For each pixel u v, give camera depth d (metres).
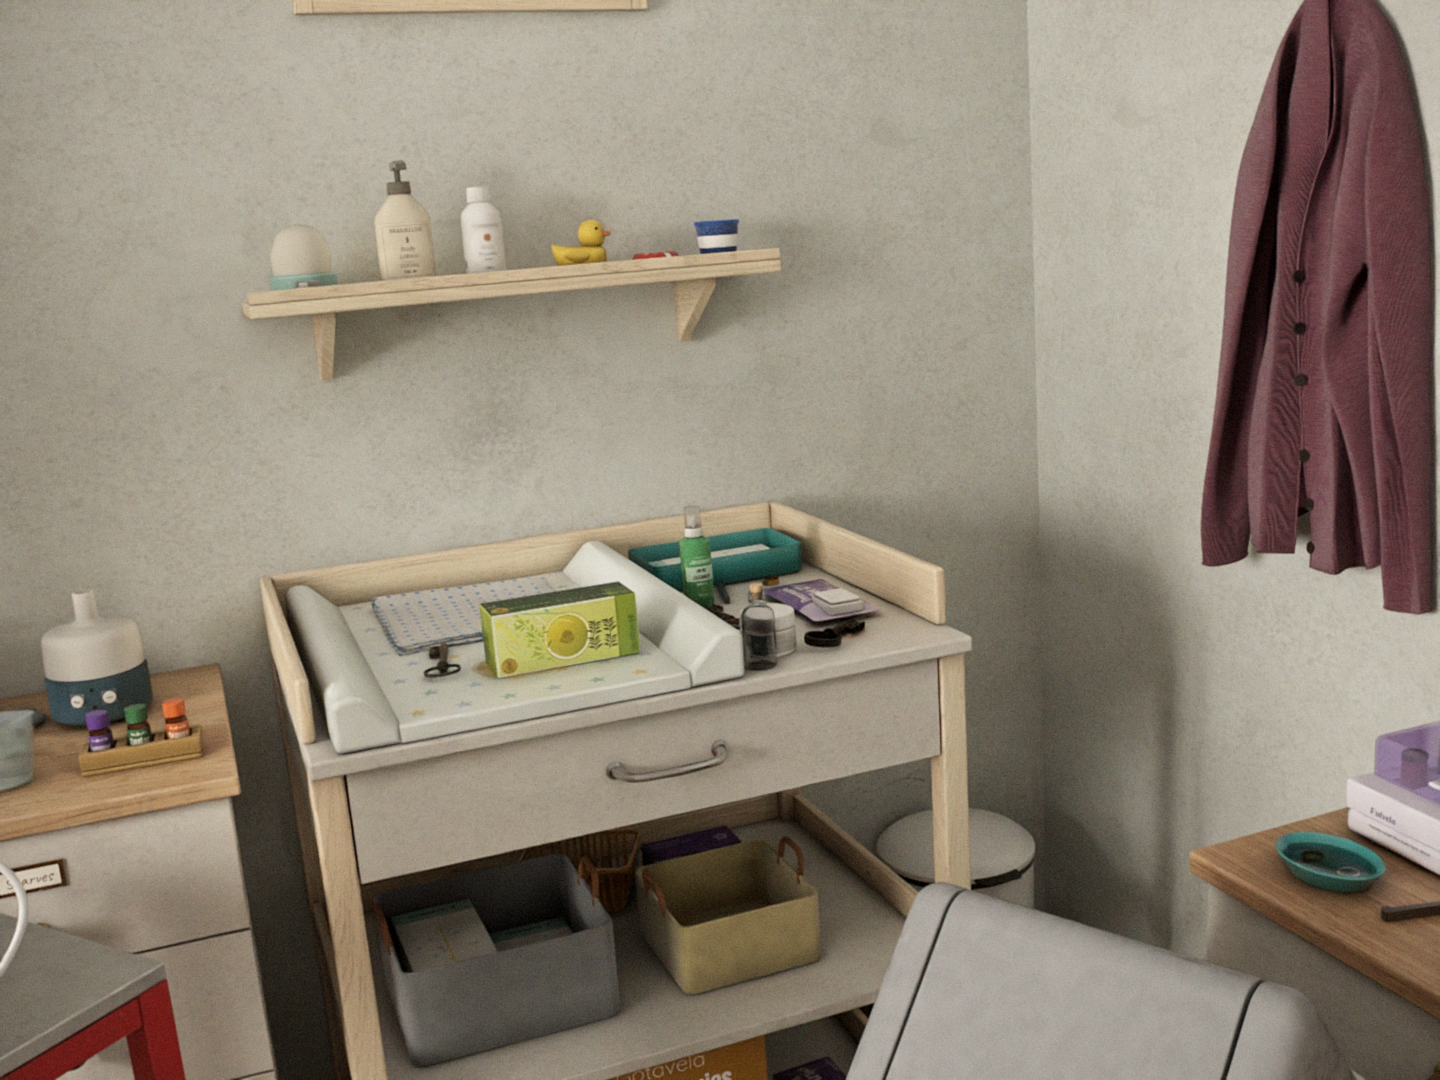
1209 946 1.491
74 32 1.816
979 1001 1.150
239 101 1.904
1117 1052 1.068
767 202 2.208
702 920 2.040
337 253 1.988
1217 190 1.962
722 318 2.217
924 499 2.411
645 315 2.170
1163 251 2.088
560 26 2.042
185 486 1.972
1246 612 2.035
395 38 1.962
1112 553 2.316
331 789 1.516
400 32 1.963
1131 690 2.322
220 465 1.984
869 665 1.709
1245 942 1.435
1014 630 2.529
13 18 1.787
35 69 1.807
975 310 2.379
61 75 1.820
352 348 2.020
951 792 1.813
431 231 2.030
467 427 2.102
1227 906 1.454
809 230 2.243
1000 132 2.334
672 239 2.163
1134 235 2.144
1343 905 1.343
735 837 2.173
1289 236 1.745
